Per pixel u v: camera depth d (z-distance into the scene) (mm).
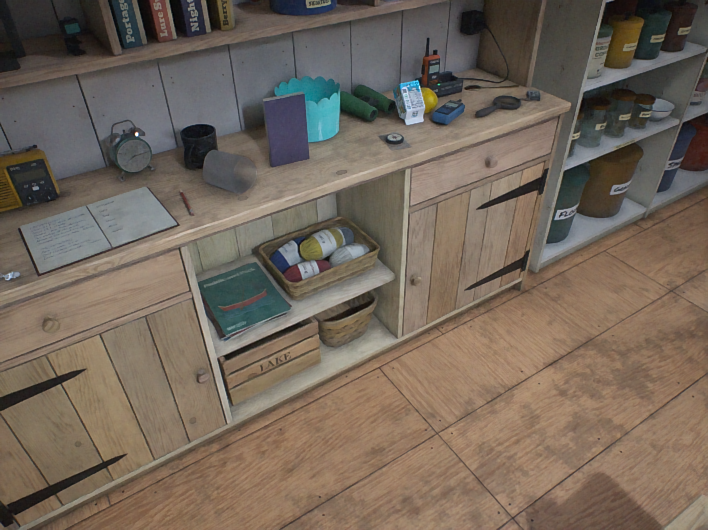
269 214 1345
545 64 1918
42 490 1410
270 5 1366
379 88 1825
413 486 1595
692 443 1688
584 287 2259
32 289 1097
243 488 1599
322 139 1556
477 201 1774
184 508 1555
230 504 1562
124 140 1346
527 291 2246
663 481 1593
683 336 2036
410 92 1606
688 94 2264
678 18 2028
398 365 1952
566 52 1831
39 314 1154
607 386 1863
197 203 1313
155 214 1264
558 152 2005
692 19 2039
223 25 1234
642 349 1990
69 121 1363
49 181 1295
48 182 1295
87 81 1338
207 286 1727
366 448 1695
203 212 1281
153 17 1149
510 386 1871
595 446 1686
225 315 1623
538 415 1777
